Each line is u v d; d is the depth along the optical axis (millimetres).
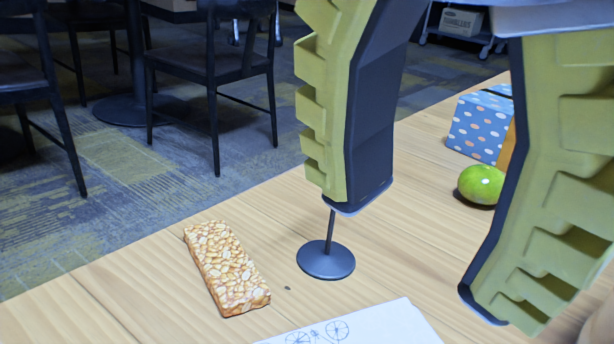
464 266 464
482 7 4873
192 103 2766
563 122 71
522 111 78
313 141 127
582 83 67
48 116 2391
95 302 376
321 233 487
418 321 368
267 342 336
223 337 357
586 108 68
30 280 1393
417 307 406
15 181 1842
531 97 74
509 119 639
